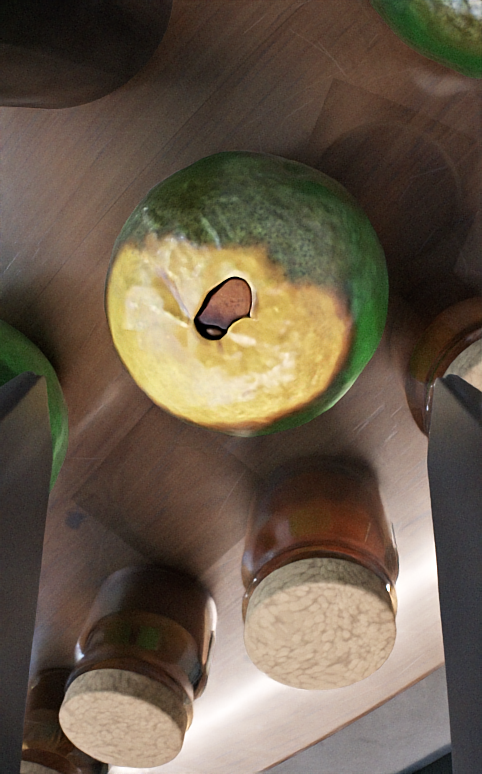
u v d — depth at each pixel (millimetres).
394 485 243
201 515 255
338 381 163
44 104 174
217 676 285
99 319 232
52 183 217
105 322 232
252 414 163
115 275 164
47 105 179
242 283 148
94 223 220
